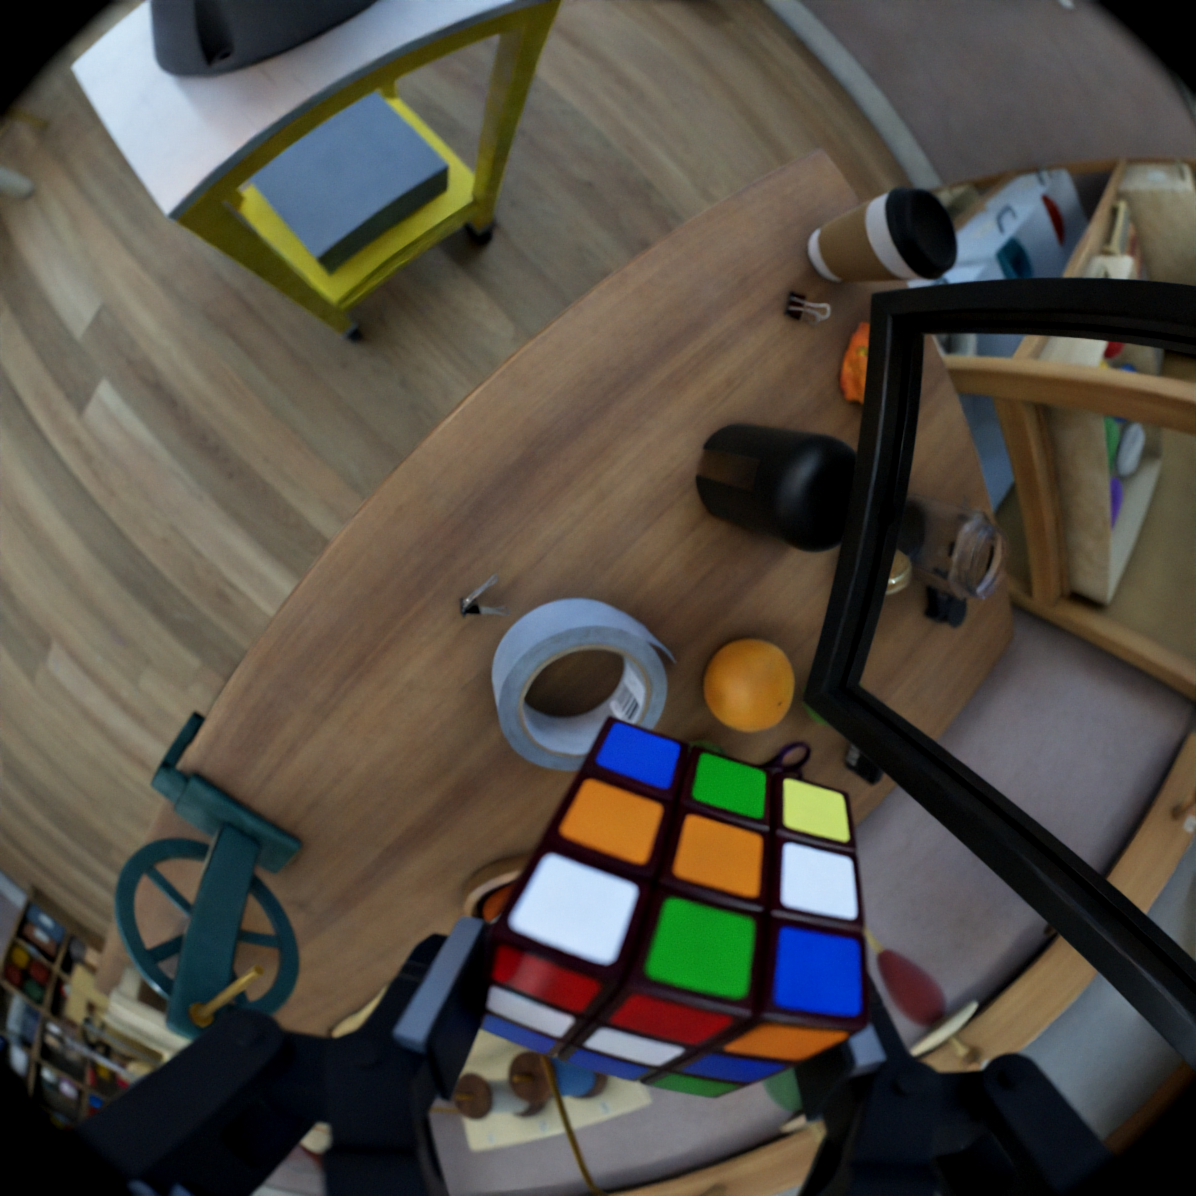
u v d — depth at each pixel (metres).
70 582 0.751
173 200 0.168
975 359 0.384
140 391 0.704
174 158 0.150
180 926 0.302
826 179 0.267
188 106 0.129
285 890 0.342
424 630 0.305
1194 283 0.275
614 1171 0.338
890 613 0.433
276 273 0.389
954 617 0.439
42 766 0.808
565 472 0.298
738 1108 0.361
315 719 0.301
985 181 0.760
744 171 0.929
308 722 0.300
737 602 0.370
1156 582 0.387
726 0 0.652
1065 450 0.366
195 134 0.148
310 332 0.817
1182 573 0.350
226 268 0.686
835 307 0.309
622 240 0.937
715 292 0.282
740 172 0.928
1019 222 0.506
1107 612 0.443
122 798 0.963
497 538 0.300
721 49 0.747
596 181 0.864
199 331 0.718
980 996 0.300
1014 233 0.619
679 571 0.345
